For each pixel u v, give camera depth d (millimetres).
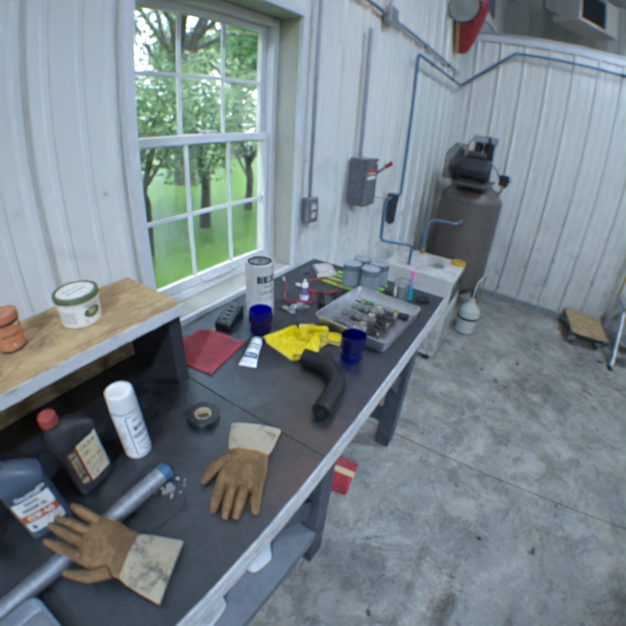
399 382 1795
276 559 1180
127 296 929
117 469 751
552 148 3063
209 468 760
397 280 1519
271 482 767
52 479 694
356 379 1102
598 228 3104
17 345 673
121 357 1098
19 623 398
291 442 873
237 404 977
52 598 467
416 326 1403
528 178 3318
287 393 1030
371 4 1558
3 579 464
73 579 511
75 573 486
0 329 633
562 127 2919
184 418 915
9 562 499
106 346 749
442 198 3252
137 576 520
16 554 519
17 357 662
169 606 507
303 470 802
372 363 1178
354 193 2042
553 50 2614
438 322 2685
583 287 3417
